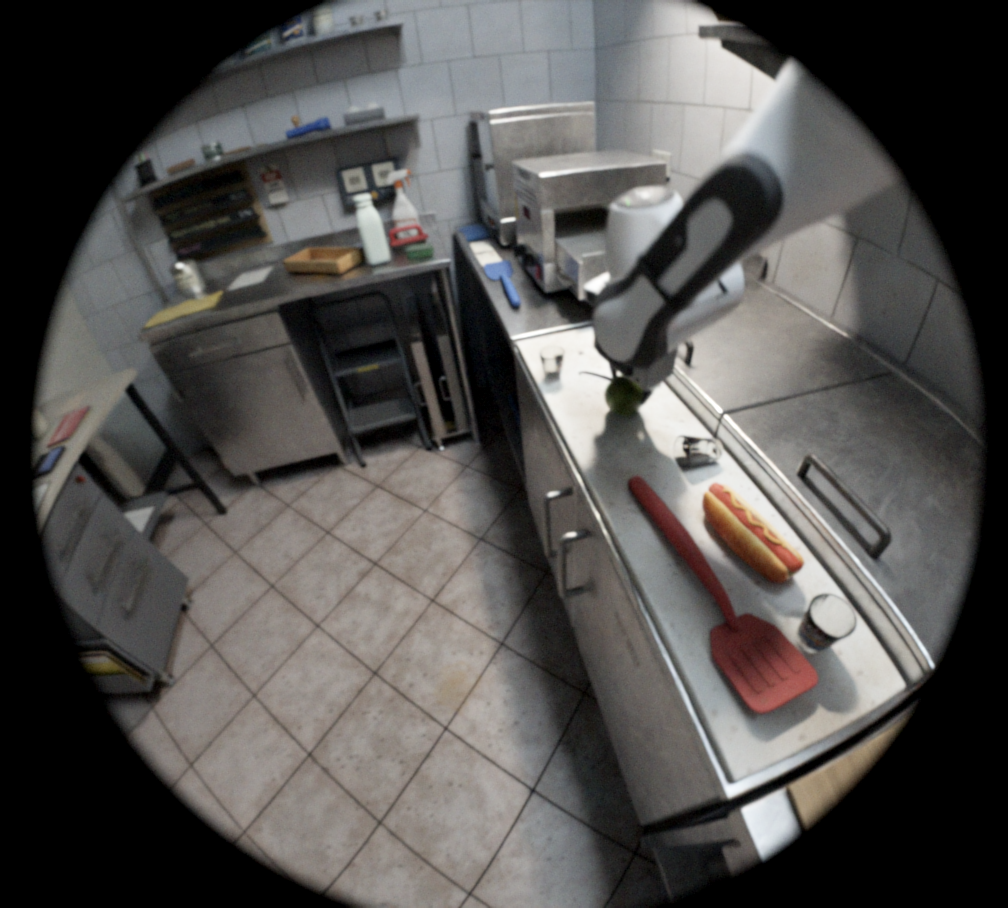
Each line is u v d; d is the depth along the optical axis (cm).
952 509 47.1
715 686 41.2
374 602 150.9
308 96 140.2
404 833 98.2
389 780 108.3
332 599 153.1
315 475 204.2
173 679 131.2
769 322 86.1
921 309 64.9
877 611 42.0
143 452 199.1
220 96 130.1
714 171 26.8
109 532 115.4
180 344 144.1
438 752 113.2
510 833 97.0
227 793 104.7
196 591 159.5
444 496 185.8
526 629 138.4
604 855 91.0
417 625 143.0
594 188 97.7
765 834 30.4
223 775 108.8
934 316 62.4
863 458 55.7
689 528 56.0
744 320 87.4
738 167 25.3
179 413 210.3
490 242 157.9
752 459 60.5
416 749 114.1
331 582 158.6
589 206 100.7
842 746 89.8
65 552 94.8
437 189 174.3
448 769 109.7
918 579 41.4
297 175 157.5
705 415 70.4
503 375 216.7
